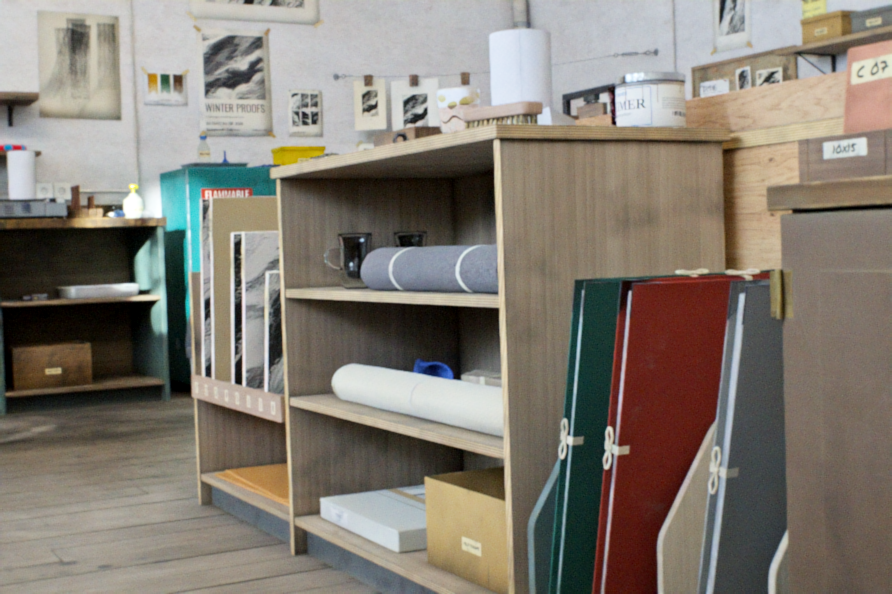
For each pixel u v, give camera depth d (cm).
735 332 160.0
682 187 221.1
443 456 311.1
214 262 338.1
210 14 685.2
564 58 743.8
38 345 618.6
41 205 588.7
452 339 311.8
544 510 201.3
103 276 657.5
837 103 206.7
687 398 185.4
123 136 664.1
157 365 624.3
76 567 288.4
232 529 323.5
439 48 753.2
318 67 716.3
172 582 272.3
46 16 644.1
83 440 491.1
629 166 215.6
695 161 222.4
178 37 677.4
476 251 222.5
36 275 641.3
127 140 665.2
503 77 251.3
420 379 249.1
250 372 319.7
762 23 596.7
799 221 136.1
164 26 673.6
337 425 297.4
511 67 250.2
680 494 184.8
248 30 695.9
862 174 130.8
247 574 277.0
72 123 651.4
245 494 322.4
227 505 344.6
